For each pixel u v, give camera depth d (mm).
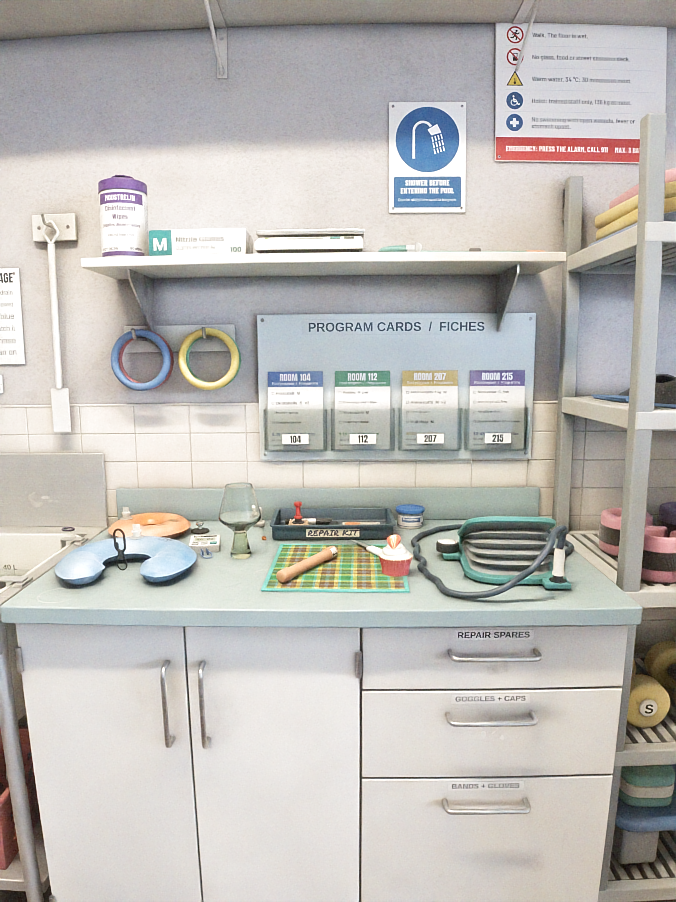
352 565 1325
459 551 1374
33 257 1639
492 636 1132
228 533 1591
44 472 1712
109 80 1563
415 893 1225
